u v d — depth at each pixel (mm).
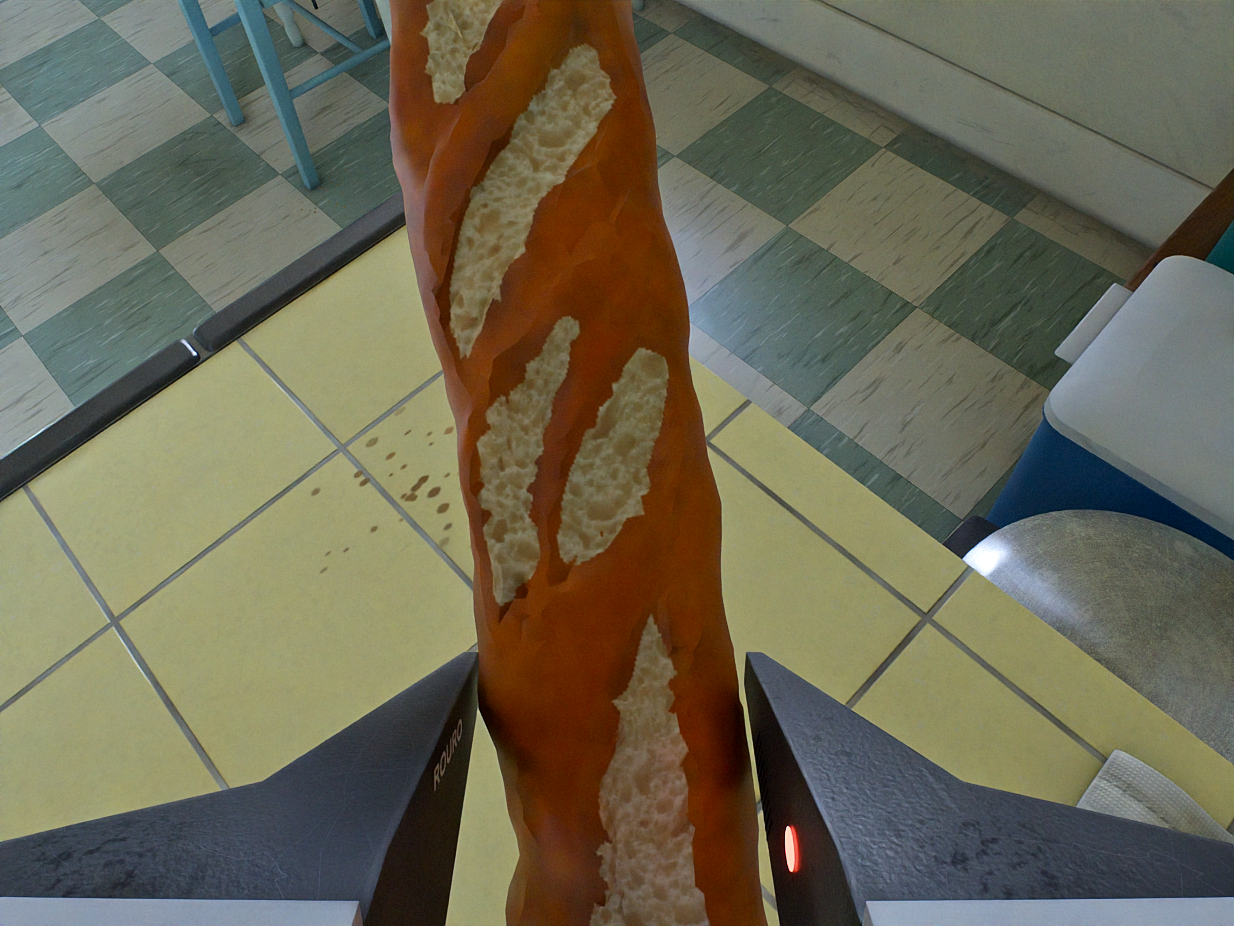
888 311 1522
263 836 79
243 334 390
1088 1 1375
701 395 355
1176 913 68
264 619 318
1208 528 733
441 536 330
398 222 417
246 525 339
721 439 343
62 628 321
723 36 1964
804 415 1423
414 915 88
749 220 1660
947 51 1623
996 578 669
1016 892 73
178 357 381
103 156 1905
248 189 1811
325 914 68
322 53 2043
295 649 311
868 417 1413
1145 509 782
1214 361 774
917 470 1356
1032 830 80
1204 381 764
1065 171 1582
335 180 1806
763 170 1728
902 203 1655
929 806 85
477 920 261
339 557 329
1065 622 635
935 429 1392
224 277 1683
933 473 1351
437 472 345
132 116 1973
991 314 1503
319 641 312
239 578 327
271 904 69
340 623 315
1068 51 1452
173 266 1710
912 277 1558
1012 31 1503
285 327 390
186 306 1651
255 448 357
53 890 73
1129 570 656
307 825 81
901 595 305
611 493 116
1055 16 1430
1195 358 777
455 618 312
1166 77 1362
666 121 1826
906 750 97
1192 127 1381
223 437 361
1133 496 782
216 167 1856
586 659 114
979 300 1520
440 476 344
